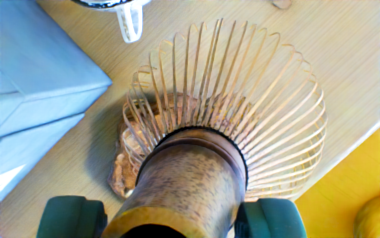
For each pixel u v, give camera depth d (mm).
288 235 108
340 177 1371
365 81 466
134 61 490
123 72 492
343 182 1371
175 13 482
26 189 514
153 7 484
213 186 117
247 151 164
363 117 469
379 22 460
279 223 111
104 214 124
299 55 471
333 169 1372
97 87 455
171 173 115
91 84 439
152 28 485
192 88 160
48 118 407
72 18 494
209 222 103
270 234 108
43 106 369
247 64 478
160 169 120
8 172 443
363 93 467
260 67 476
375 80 465
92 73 462
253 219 113
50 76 380
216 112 151
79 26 494
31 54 384
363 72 466
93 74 462
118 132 486
